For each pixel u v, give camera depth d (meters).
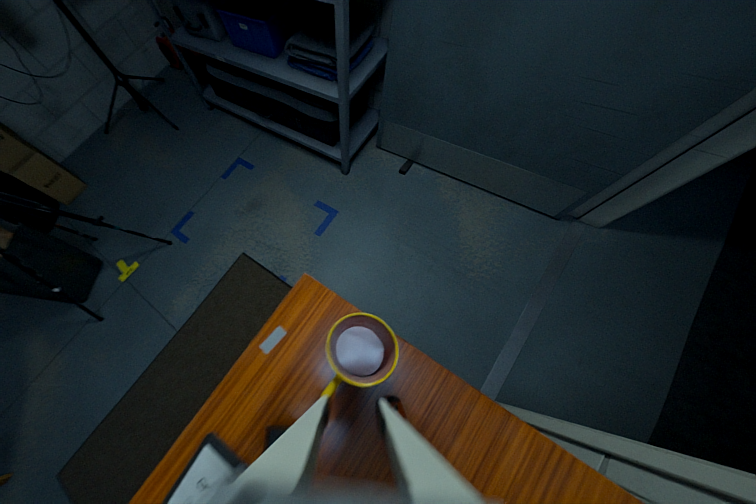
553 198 1.205
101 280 1.659
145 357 1.419
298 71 1.277
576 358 1.078
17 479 1.309
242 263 1.514
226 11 1.273
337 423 0.372
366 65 1.206
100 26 1.932
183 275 1.563
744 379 0.961
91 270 1.621
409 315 1.254
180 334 1.425
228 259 1.547
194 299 1.492
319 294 0.444
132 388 1.365
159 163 1.953
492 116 1.085
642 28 0.689
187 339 1.407
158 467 0.393
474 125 1.159
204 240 1.627
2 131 1.522
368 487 0.340
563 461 0.315
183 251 1.626
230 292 1.461
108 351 1.472
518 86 0.950
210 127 1.995
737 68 0.651
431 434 0.348
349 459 0.354
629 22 0.694
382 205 1.492
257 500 0.051
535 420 0.651
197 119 2.056
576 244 1.231
